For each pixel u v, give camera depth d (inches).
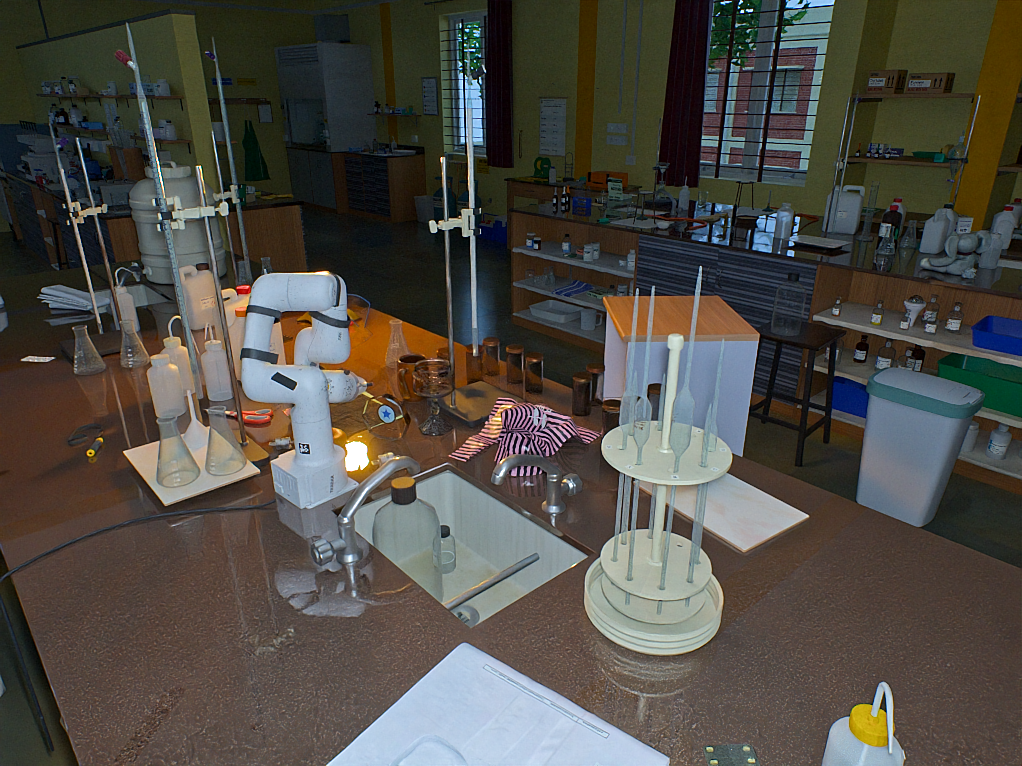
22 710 82.15
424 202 383.73
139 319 105.20
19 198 295.40
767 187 246.27
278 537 53.46
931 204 228.79
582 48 290.53
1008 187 207.56
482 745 35.39
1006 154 197.21
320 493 57.60
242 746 36.42
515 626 44.47
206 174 206.31
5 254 313.83
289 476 56.74
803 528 54.40
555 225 216.24
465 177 369.12
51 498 58.76
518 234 209.53
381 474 50.67
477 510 62.70
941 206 226.82
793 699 39.13
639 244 173.72
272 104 436.34
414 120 389.48
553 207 207.42
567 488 57.06
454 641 43.27
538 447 62.81
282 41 429.68
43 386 81.21
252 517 56.00
